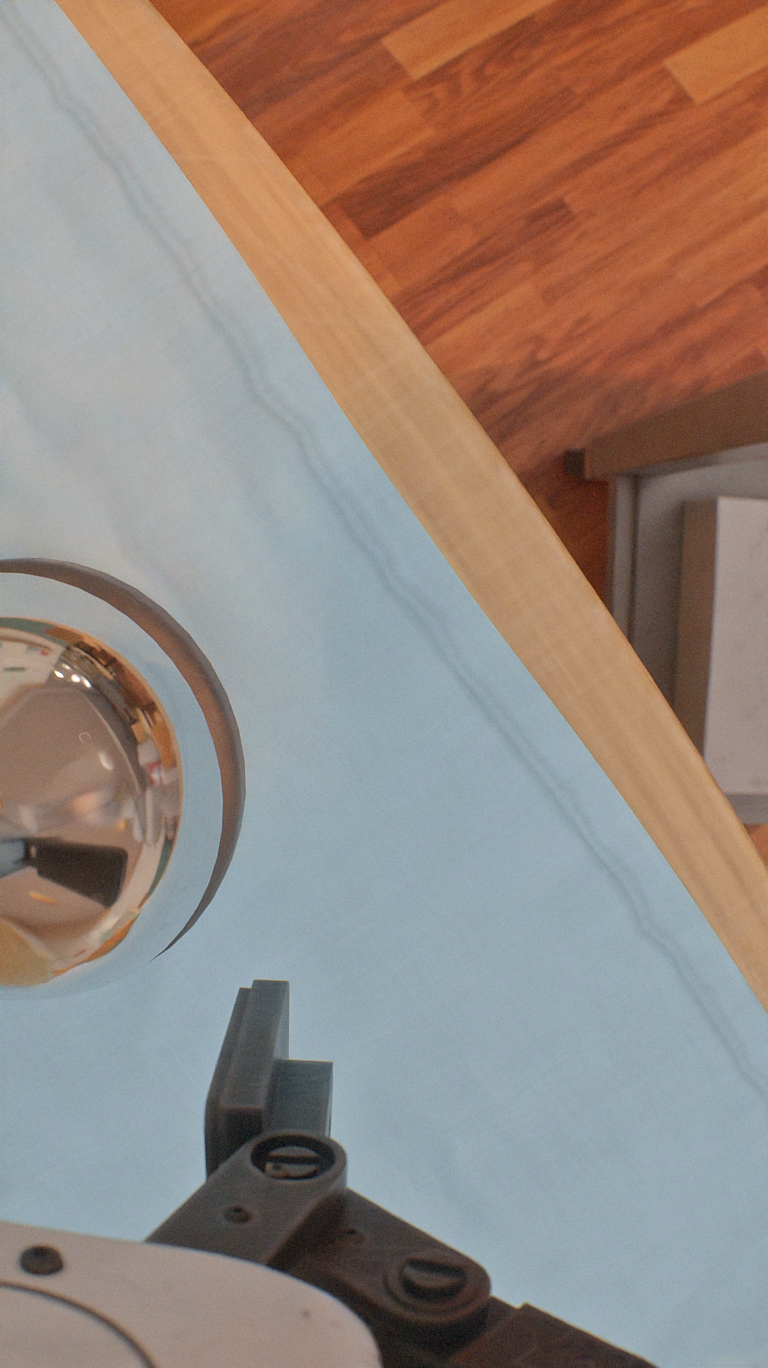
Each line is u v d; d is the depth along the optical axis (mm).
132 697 172
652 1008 212
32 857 160
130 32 190
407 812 208
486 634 203
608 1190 218
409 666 205
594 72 1041
